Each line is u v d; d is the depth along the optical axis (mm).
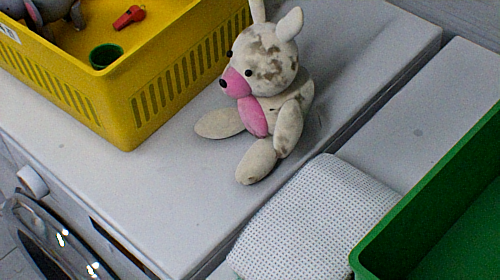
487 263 721
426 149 834
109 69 736
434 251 735
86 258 986
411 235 653
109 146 871
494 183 789
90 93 790
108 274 985
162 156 854
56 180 871
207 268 778
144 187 824
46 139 887
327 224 701
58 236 1001
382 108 885
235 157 846
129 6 1057
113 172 842
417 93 898
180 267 747
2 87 958
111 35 1013
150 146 867
